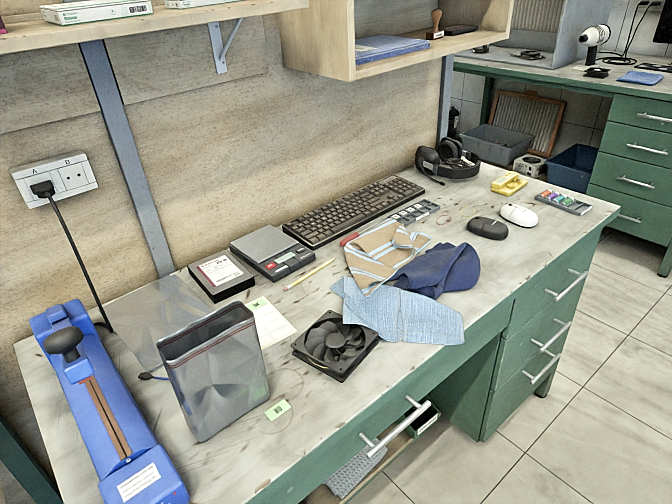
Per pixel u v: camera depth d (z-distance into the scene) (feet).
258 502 2.115
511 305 3.367
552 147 9.834
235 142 3.544
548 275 3.640
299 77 3.682
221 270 3.413
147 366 2.727
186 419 2.306
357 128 4.333
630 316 6.538
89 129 2.840
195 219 3.590
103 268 3.264
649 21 7.822
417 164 4.796
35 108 2.570
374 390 2.520
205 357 2.071
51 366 2.810
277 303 3.189
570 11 7.119
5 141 2.585
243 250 3.602
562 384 5.624
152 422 2.428
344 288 3.237
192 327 2.161
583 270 4.238
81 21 2.132
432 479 4.725
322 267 3.505
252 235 3.786
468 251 3.341
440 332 2.837
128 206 3.199
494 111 10.612
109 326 2.875
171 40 2.891
